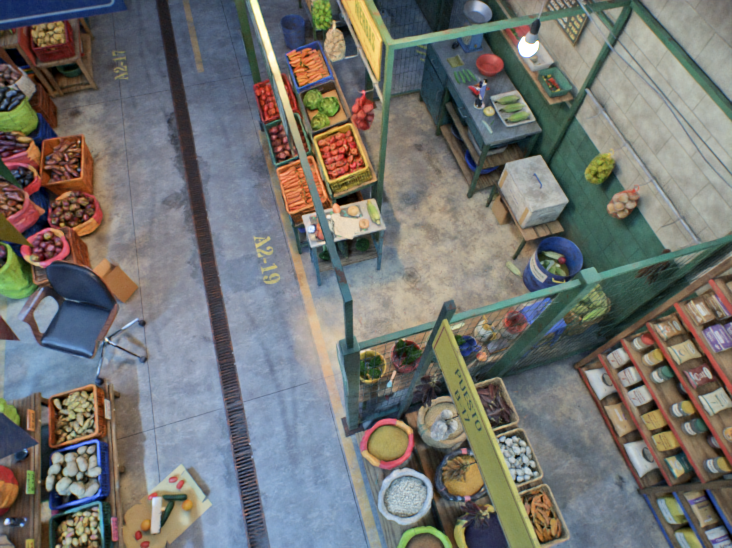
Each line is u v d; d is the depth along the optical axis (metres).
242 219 4.823
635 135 3.384
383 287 4.512
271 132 4.504
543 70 3.877
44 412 3.902
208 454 3.787
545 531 2.897
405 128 5.457
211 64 5.860
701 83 2.734
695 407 3.076
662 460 3.404
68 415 3.614
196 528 3.547
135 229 4.734
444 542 3.054
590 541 3.578
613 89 3.473
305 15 6.345
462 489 3.077
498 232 4.835
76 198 4.574
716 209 2.914
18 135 4.559
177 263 4.571
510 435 3.239
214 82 5.717
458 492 3.071
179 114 5.477
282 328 4.295
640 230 3.574
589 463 3.834
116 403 3.950
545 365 4.202
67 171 4.631
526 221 4.272
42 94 5.185
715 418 2.860
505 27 2.928
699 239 3.050
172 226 4.762
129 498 3.627
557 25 3.882
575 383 4.134
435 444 3.297
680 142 3.039
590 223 4.125
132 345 4.184
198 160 5.160
